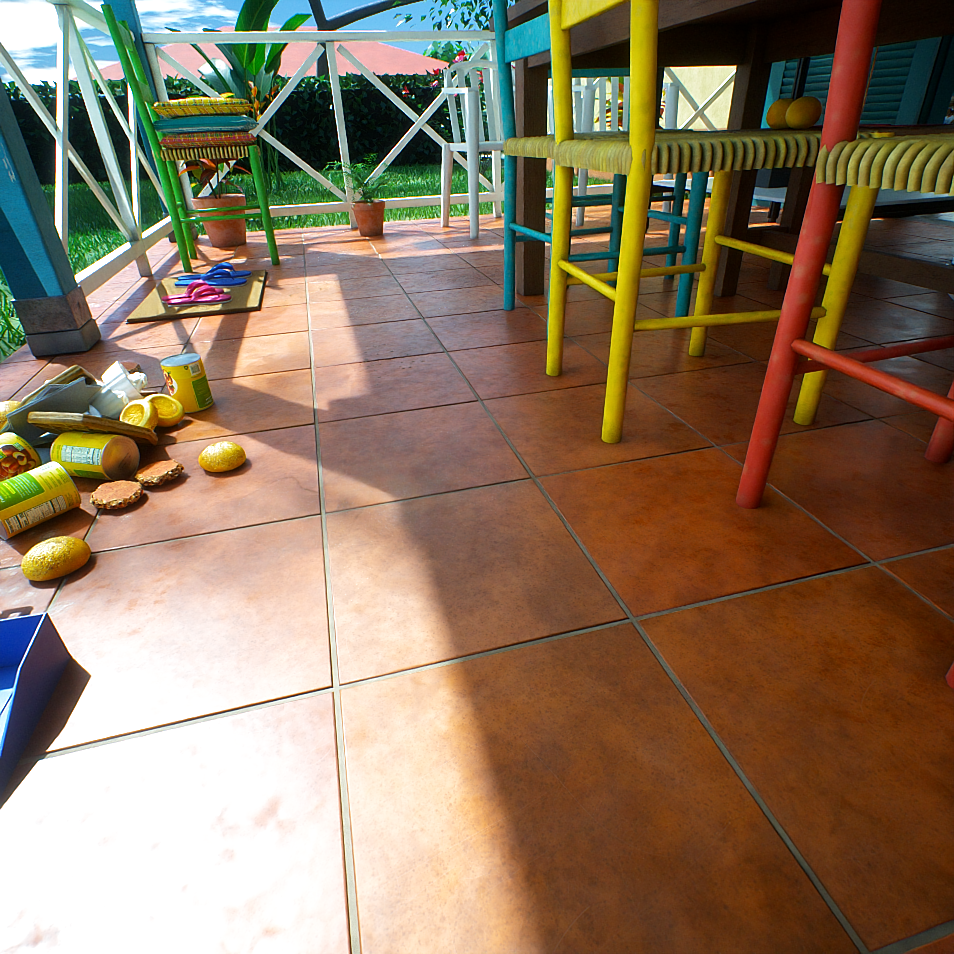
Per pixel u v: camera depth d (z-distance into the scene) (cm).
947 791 48.5
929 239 255.2
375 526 84.2
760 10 154.7
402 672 61.6
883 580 70.6
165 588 74.2
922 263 133.3
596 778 50.6
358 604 70.3
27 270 148.3
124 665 63.5
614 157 86.2
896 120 291.5
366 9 1109.1
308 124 1030.8
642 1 72.5
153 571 77.2
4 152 136.2
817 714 55.2
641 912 41.9
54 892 44.4
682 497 87.7
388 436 108.9
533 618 67.3
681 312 156.8
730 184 121.5
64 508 87.8
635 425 109.1
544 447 103.0
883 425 105.4
